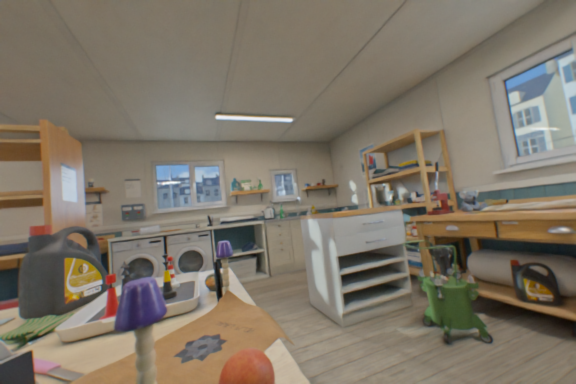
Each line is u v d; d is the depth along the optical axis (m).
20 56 1.867
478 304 2.000
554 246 1.971
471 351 1.422
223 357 0.368
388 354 1.460
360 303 1.941
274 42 1.970
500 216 1.581
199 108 2.938
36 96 2.380
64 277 0.698
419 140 2.527
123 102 2.620
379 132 3.635
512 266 1.654
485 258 1.969
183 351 0.400
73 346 0.478
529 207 1.605
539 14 1.956
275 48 2.041
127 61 2.009
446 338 1.495
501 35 2.190
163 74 2.219
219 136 3.975
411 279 2.788
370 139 3.831
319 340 1.698
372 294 2.106
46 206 1.638
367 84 2.822
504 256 1.877
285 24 1.800
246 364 0.250
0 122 2.810
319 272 2.149
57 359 0.435
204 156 4.090
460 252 2.585
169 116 3.059
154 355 0.237
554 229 1.363
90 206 3.443
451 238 2.525
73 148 2.011
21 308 0.673
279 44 1.999
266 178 4.437
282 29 1.844
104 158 3.576
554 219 1.358
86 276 0.759
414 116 3.047
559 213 1.339
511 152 2.185
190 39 1.842
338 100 3.151
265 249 3.632
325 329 1.844
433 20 1.954
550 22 1.901
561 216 1.333
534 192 2.051
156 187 3.809
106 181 3.550
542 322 1.661
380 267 2.408
